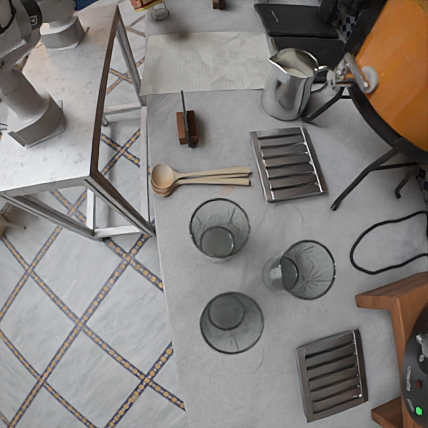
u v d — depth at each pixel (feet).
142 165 4.189
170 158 1.474
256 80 1.670
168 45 1.768
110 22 2.438
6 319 3.727
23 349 3.591
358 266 1.298
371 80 0.772
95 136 2.030
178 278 1.281
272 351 1.181
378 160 0.992
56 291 3.954
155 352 3.747
